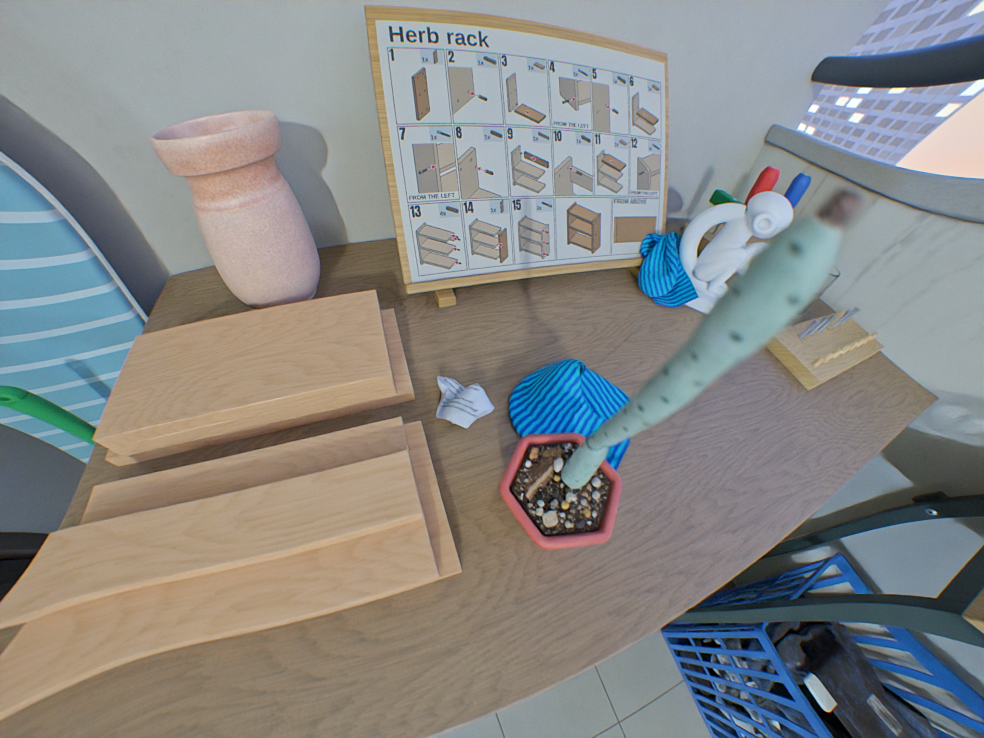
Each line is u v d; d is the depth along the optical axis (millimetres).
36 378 338
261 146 241
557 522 195
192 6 233
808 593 663
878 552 515
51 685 131
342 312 316
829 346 413
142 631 147
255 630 177
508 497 199
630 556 237
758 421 335
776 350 410
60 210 254
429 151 339
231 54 267
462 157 353
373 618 197
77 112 255
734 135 552
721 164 604
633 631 203
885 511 477
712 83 454
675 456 298
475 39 305
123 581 149
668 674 737
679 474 286
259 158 246
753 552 242
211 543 173
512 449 290
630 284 486
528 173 384
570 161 396
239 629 158
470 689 176
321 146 379
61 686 135
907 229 409
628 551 240
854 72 431
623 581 225
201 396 239
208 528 178
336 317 311
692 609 607
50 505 477
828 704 429
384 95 301
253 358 269
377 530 203
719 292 437
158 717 144
